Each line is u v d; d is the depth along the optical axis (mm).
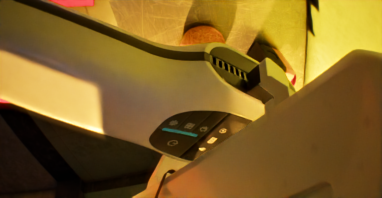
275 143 87
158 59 126
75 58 100
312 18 419
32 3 97
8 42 85
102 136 1753
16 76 96
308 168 71
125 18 393
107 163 1949
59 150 1795
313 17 414
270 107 112
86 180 2069
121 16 390
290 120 87
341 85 73
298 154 77
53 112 114
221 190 99
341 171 60
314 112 79
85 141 1765
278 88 114
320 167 67
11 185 2046
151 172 2066
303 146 76
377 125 53
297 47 468
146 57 122
